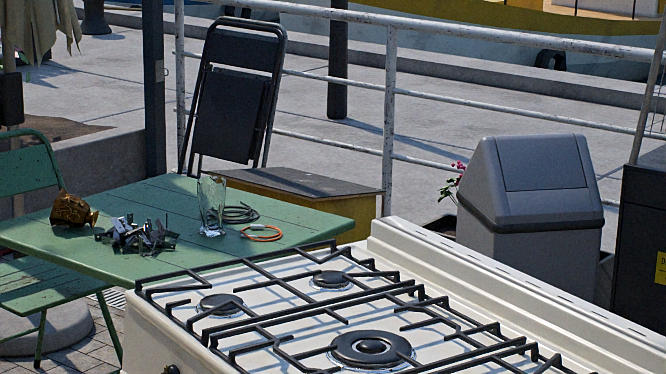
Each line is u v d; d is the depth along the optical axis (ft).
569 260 11.495
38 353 12.542
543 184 11.418
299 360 6.214
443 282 7.182
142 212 10.224
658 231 11.276
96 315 14.045
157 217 10.099
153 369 6.803
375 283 7.309
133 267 8.928
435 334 6.575
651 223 11.302
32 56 12.123
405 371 5.867
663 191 11.153
